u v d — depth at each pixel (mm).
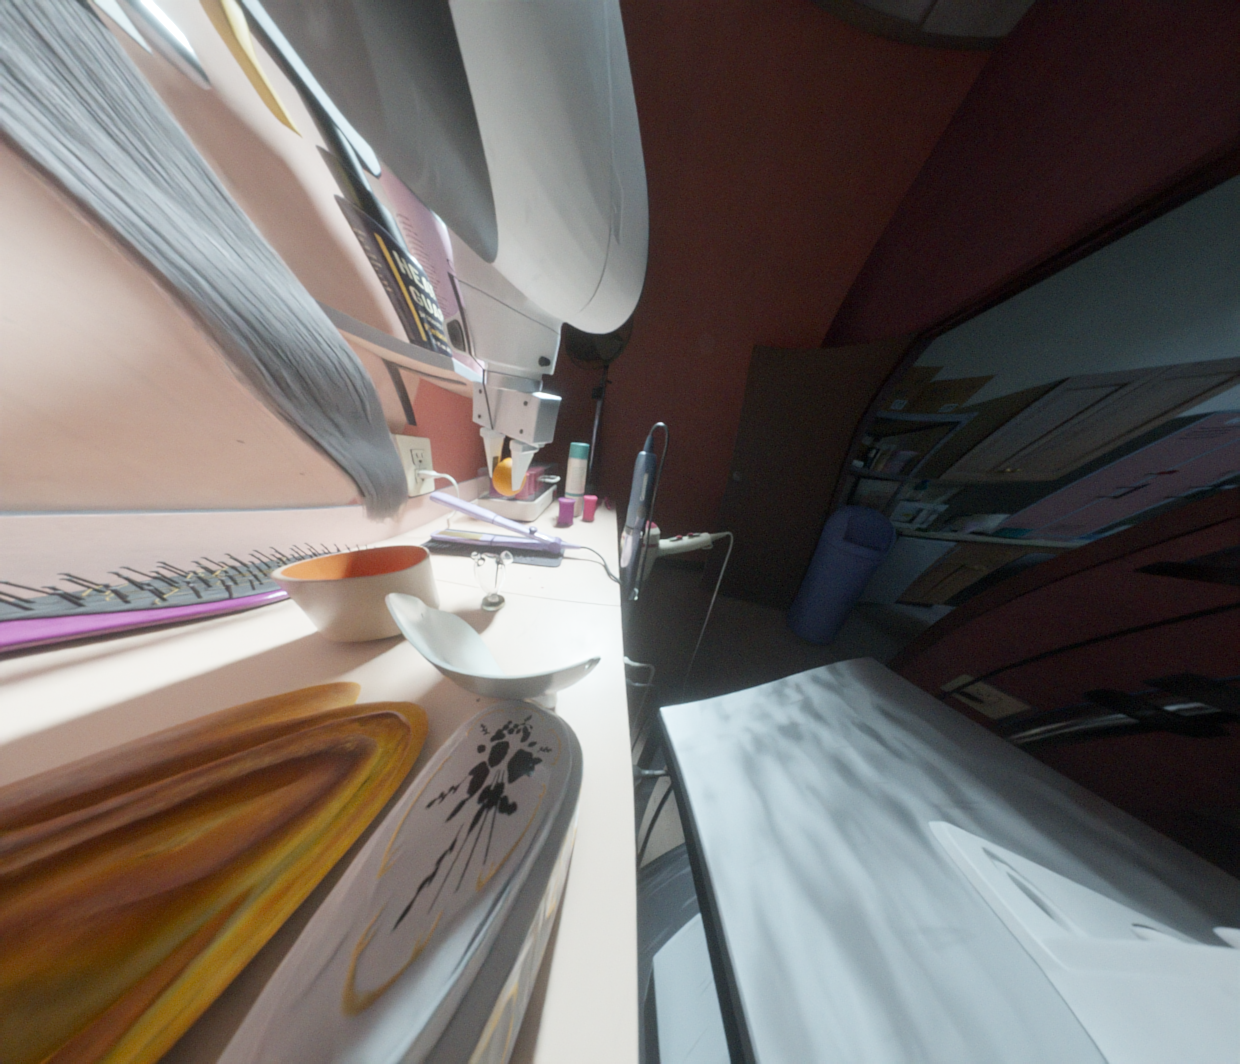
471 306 187
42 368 253
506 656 229
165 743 131
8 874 110
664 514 2282
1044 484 2258
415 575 210
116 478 263
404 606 127
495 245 122
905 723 253
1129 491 2226
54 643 216
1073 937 161
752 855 148
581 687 217
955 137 1512
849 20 1418
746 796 166
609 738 171
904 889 163
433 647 135
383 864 78
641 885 463
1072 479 2206
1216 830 874
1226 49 1070
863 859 164
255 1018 78
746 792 168
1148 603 841
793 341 1762
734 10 1359
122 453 264
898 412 1659
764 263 1576
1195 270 2011
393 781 128
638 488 411
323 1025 69
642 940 438
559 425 1900
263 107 358
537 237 122
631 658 1324
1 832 120
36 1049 97
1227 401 2385
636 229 151
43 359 254
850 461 1556
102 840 112
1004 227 1222
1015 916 169
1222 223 1942
